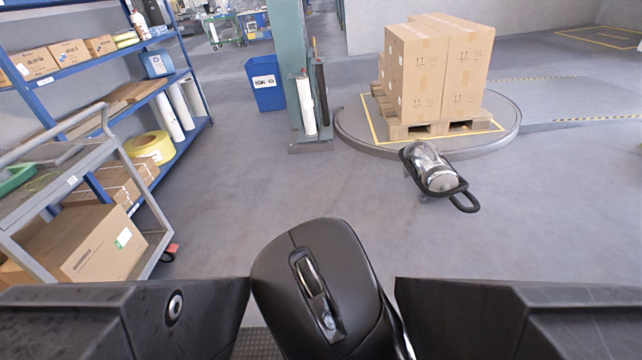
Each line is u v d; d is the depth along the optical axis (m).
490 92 2.877
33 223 1.376
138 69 2.851
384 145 2.301
